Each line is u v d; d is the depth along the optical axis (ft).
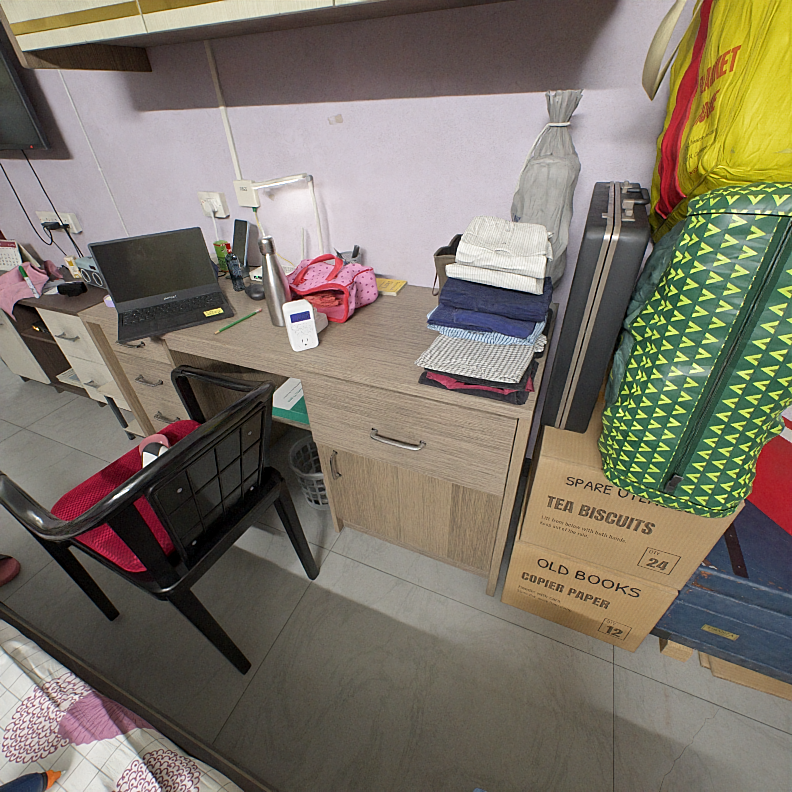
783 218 1.621
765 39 1.434
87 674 2.544
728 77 1.584
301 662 3.684
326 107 3.784
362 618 3.975
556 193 2.730
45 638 2.728
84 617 4.092
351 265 3.743
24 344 6.785
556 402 2.817
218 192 4.701
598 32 2.790
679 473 2.214
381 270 4.521
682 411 2.078
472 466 3.064
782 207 1.611
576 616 3.666
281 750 3.188
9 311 5.919
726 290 1.795
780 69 1.453
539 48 2.958
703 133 1.790
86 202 5.841
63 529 2.158
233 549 4.653
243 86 3.987
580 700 3.371
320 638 3.843
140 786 1.852
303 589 4.237
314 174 4.203
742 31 1.478
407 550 4.554
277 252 4.963
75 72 4.679
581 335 2.476
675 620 3.348
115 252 3.816
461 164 3.595
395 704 3.400
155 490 2.230
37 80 4.964
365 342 3.406
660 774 2.990
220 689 3.539
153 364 4.305
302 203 4.448
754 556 2.972
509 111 3.240
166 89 4.337
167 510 2.435
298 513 5.025
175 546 2.755
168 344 3.992
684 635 3.404
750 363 1.861
